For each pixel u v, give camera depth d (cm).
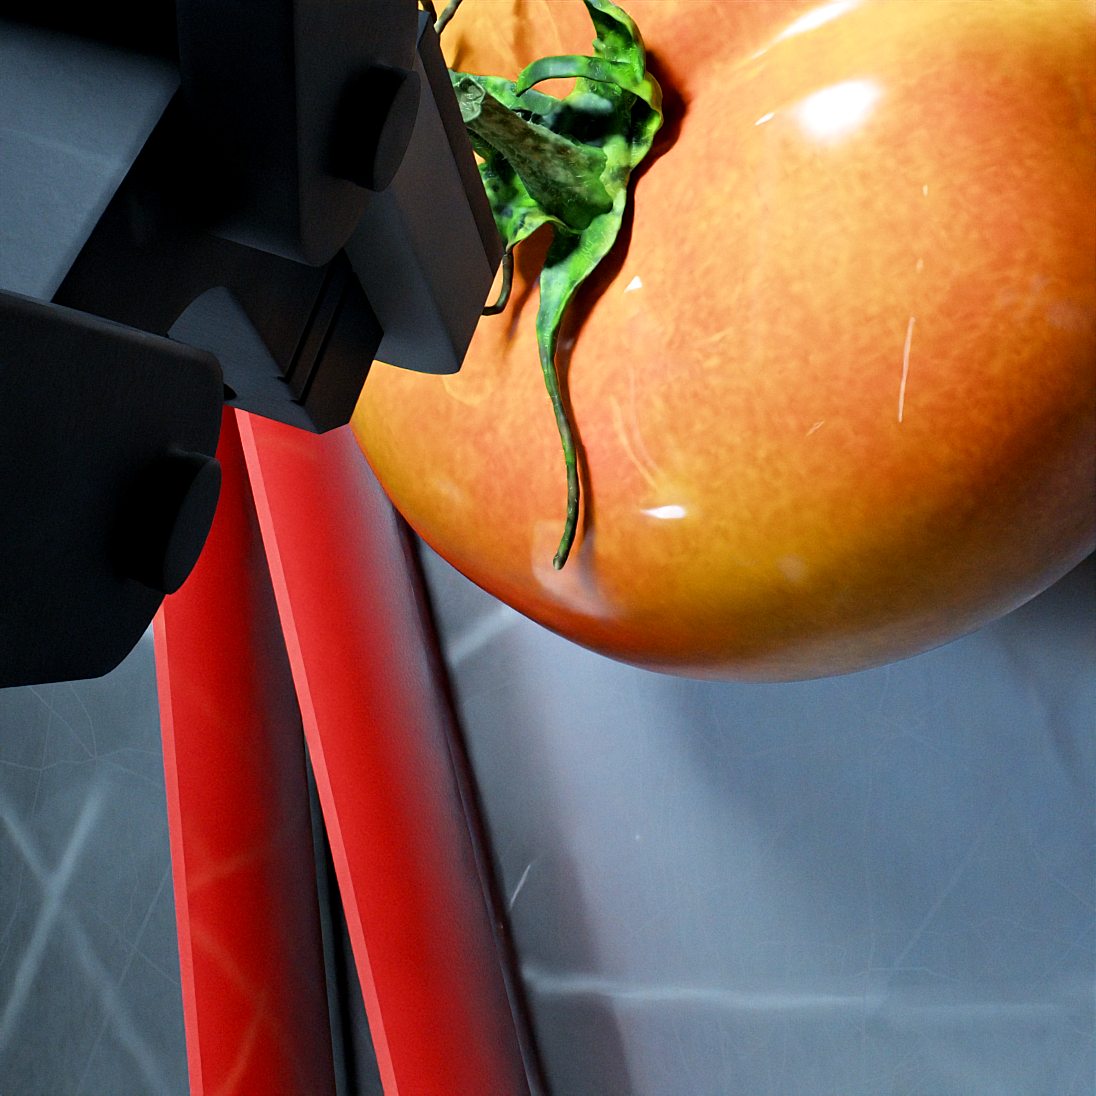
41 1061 32.1
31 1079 32.1
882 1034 26.8
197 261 12.0
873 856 27.1
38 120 10.9
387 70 11.7
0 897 32.7
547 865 28.9
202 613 29.5
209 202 11.5
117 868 31.9
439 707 29.4
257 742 29.6
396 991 27.4
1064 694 26.3
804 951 27.3
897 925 26.9
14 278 10.5
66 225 10.7
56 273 10.5
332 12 11.0
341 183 11.8
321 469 29.2
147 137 10.9
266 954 29.0
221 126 11.1
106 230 10.8
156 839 31.6
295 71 10.7
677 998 28.0
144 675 32.0
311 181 11.4
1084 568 26.4
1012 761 26.5
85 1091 31.7
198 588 29.5
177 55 11.2
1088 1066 25.7
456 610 29.9
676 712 28.4
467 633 29.8
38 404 9.1
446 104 13.6
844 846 27.3
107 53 11.2
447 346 15.3
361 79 11.6
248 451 29.0
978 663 26.8
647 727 28.5
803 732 27.6
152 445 10.4
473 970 28.1
